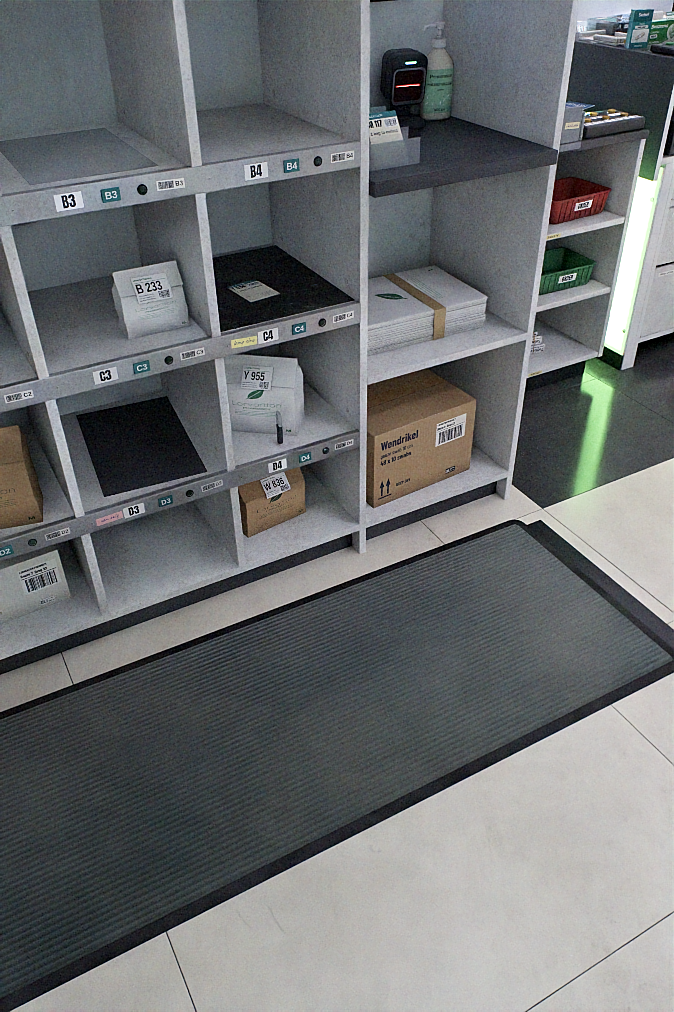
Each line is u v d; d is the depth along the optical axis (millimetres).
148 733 1698
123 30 1505
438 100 1952
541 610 1967
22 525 1658
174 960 1342
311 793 1579
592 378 2900
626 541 2178
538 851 1483
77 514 1667
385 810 1551
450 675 1809
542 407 2745
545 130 1759
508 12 1749
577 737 1680
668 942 1352
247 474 1822
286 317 1670
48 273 1813
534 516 2271
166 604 1971
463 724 1703
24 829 1528
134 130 1634
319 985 1308
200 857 1478
